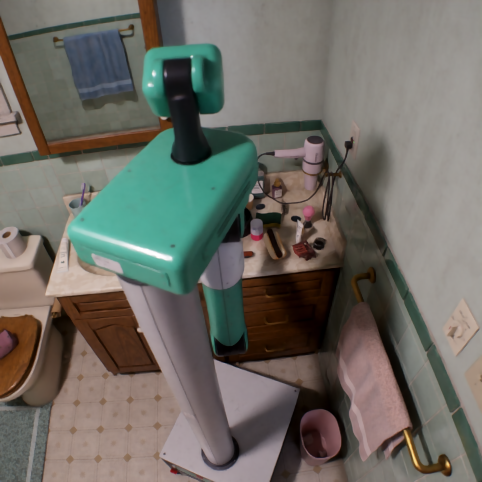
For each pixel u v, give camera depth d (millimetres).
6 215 1644
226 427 1134
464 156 634
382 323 1089
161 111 562
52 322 2061
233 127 1482
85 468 1633
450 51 619
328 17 1214
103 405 1866
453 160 670
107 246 483
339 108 1285
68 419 1806
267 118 1483
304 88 1405
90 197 1625
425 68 713
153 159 604
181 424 1519
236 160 592
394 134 902
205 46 521
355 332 1050
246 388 1629
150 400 1889
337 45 1206
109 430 1772
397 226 950
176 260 455
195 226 490
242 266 821
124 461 1665
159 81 493
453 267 709
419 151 793
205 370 781
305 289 1542
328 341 1767
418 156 800
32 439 1710
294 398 1589
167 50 520
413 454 760
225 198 539
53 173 1523
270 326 1700
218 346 986
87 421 1802
